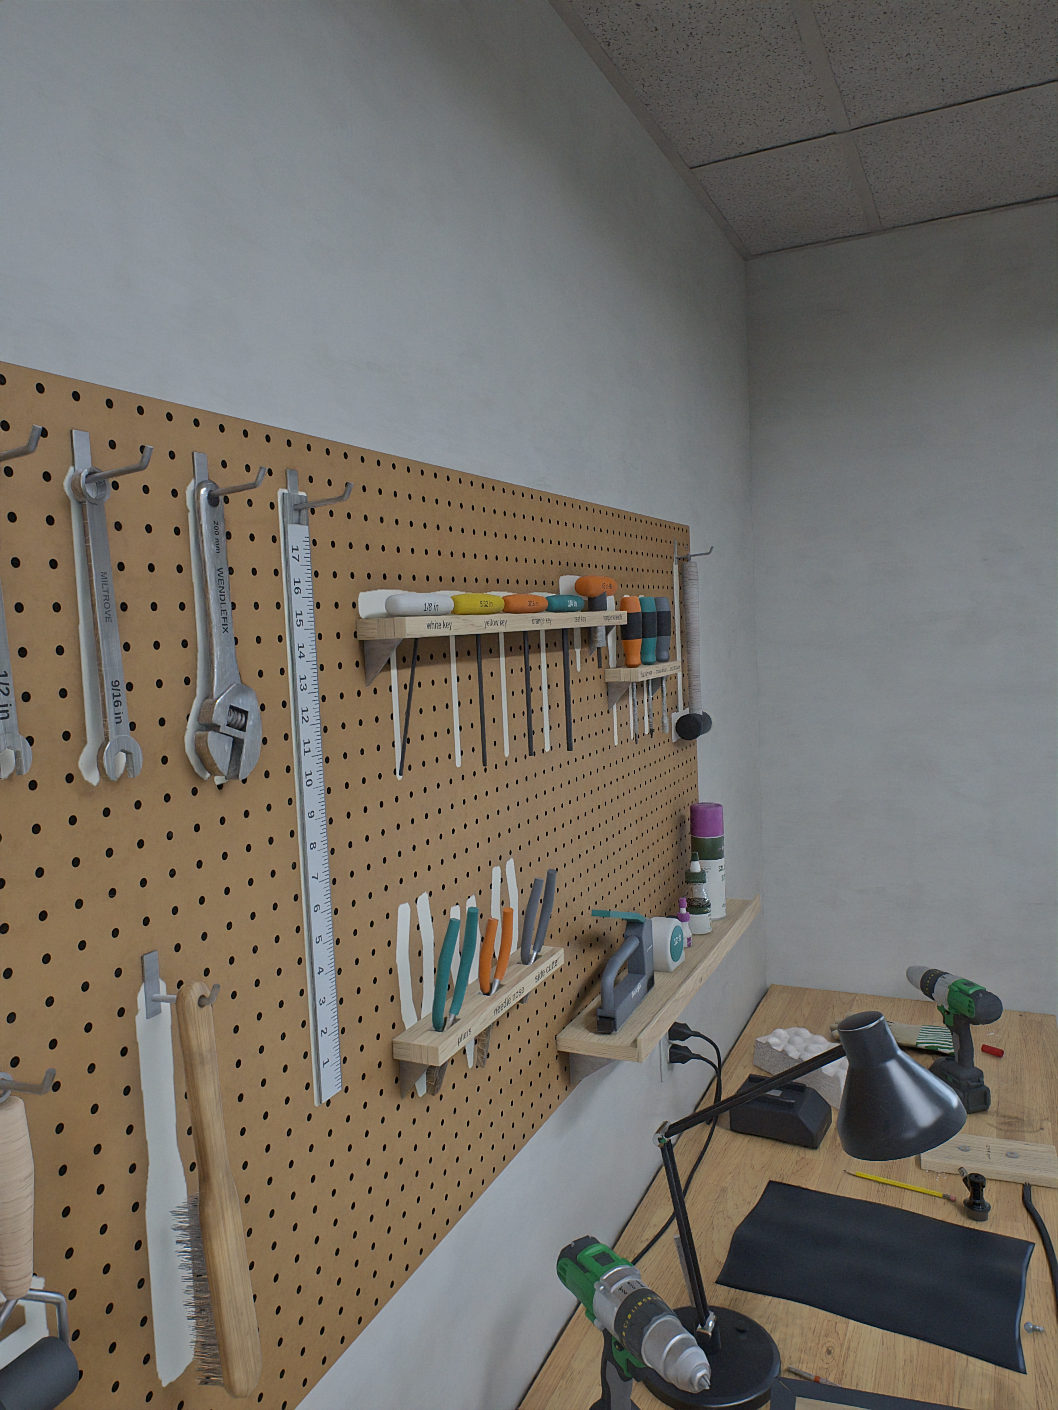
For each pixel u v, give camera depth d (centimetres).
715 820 168.5
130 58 68.3
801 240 224.5
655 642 149.3
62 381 60.4
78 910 60.9
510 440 120.8
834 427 229.2
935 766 225.8
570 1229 134.2
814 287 228.6
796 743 238.3
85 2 65.0
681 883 174.7
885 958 233.6
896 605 226.6
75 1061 60.6
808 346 230.2
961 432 218.2
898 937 232.0
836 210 208.5
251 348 79.0
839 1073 180.9
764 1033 214.8
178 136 72.2
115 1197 63.2
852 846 234.8
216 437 72.2
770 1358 118.9
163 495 67.6
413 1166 94.8
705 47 146.2
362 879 87.9
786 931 242.8
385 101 96.9
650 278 170.5
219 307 75.8
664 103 161.6
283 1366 77.5
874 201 204.7
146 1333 65.3
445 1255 104.4
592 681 137.9
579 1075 128.5
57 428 60.0
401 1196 92.9
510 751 114.7
